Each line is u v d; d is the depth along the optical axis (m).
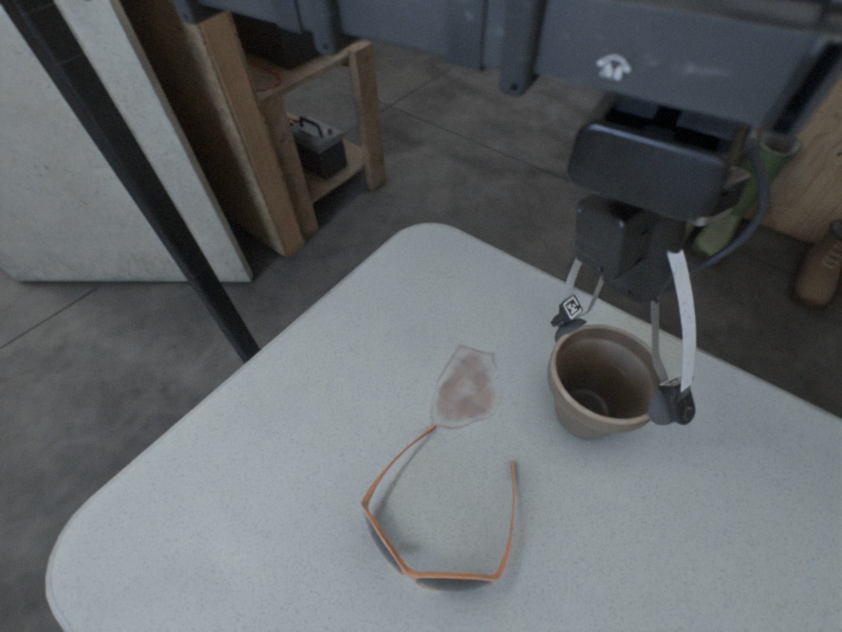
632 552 0.430
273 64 1.493
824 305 1.490
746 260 1.652
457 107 2.353
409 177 2.001
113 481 0.482
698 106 0.165
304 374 0.556
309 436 0.508
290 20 0.227
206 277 0.771
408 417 0.519
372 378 0.551
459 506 0.459
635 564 0.424
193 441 0.507
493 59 0.191
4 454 1.272
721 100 0.160
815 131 1.464
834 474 0.469
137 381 1.405
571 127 2.213
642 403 0.449
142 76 1.041
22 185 1.302
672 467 0.477
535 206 1.862
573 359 0.492
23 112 1.119
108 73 1.037
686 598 0.406
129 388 1.391
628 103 0.217
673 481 0.468
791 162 1.560
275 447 0.501
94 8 0.930
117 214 1.383
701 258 1.645
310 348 0.579
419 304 0.619
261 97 1.321
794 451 0.484
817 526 0.439
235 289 1.626
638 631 0.393
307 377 0.554
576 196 1.895
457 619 0.401
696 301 1.542
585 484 0.469
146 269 1.590
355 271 0.659
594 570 0.421
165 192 0.642
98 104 0.524
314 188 1.778
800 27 0.139
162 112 1.111
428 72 2.596
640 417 0.406
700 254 1.637
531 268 0.654
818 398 1.316
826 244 1.515
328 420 0.519
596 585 0.414
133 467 0.491
